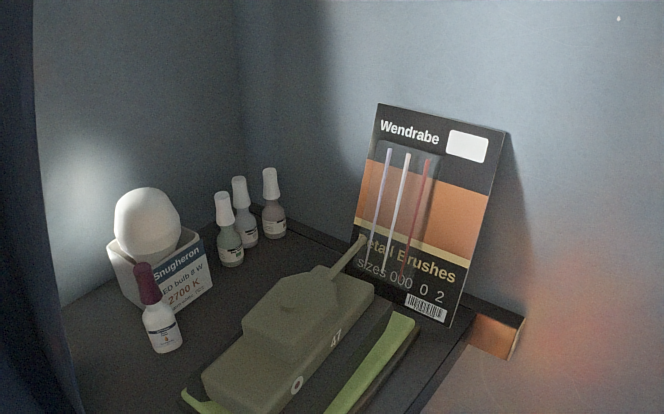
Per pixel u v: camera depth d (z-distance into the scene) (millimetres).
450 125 338
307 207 493
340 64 383
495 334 374
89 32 323
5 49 185
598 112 264
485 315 374
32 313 299
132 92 378
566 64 265
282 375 251
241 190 434
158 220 343
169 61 399
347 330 301
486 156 324
